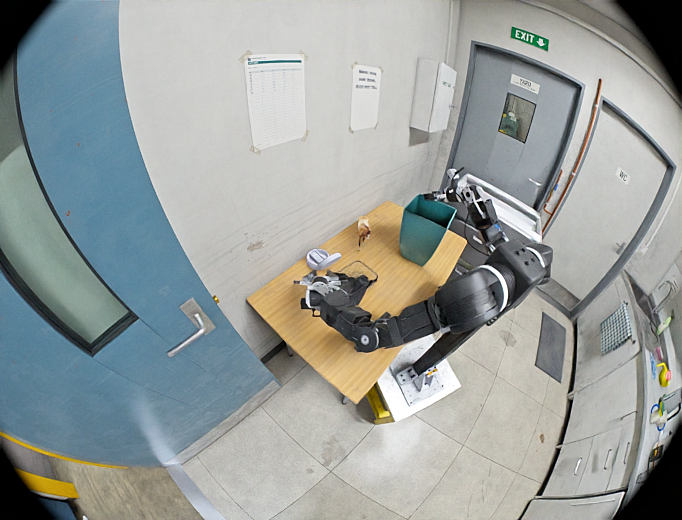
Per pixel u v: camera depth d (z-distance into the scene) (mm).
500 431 912
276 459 900
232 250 722
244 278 835
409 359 929
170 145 390
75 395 205
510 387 1131
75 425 185
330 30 473
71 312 298
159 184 419
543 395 1006
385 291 920
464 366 1309
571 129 813
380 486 784
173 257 370
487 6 609
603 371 629
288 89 537
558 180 1102
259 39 368
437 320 357
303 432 1038
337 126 780
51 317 170
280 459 902
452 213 916
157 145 364
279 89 517
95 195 195
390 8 521
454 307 330
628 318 544
